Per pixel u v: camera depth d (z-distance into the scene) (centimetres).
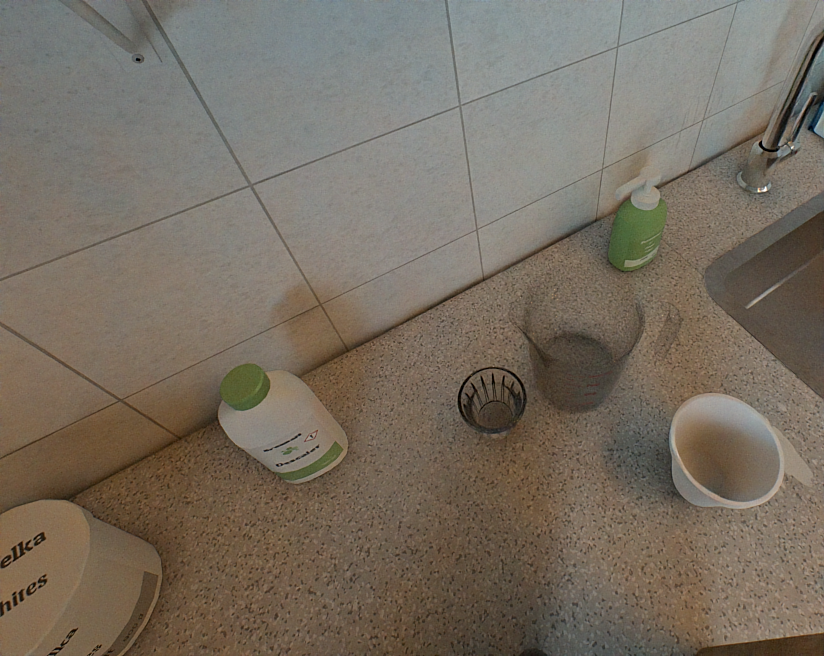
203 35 33.6
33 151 32.4
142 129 35.1
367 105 43.9
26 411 44.0
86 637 38.1
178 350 49.0
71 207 35.7
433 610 43.7
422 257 60.8
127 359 46.4
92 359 44.3
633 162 74.0
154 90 34.0
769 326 83.1
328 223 49.6
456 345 62.3
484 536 47.5
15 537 38.6
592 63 56.2
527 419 55.3
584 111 60.6
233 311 49.8
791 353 59.3
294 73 38.6
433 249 61.0
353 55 40.4
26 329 39.4
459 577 45.3
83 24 29.8
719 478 49.7
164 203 39.2
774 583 44.1
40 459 48.0
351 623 43.4
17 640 34.3
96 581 38.3
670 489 49.7
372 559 46.6
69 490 52.6
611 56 57.2
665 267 69.5
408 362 60.9
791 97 67.6
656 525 47.6
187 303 46.2
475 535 47.6
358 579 45.5
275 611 44.2
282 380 42.7
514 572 45.4
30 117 31.2
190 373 51.8
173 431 55.7
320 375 60.1
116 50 31.1
